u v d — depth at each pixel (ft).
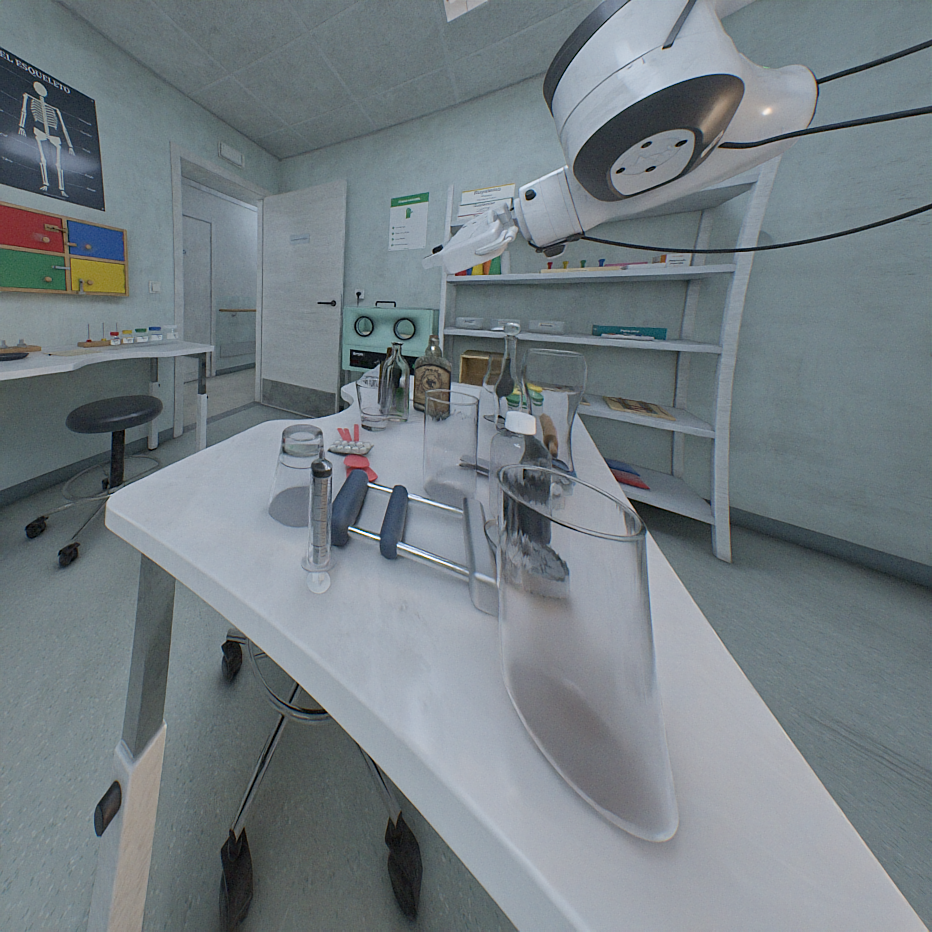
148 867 1.593
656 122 0.988
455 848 0.698
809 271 5.446
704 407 5.921
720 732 0.847
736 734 0.852
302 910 2.244
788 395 5.573
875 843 2.925
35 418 5.657
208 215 13.247
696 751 0.808
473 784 0.699
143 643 1.465
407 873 2.213
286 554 1.137
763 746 0.846
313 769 2.639
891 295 5.226
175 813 2.508
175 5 5.545
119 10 5.766
